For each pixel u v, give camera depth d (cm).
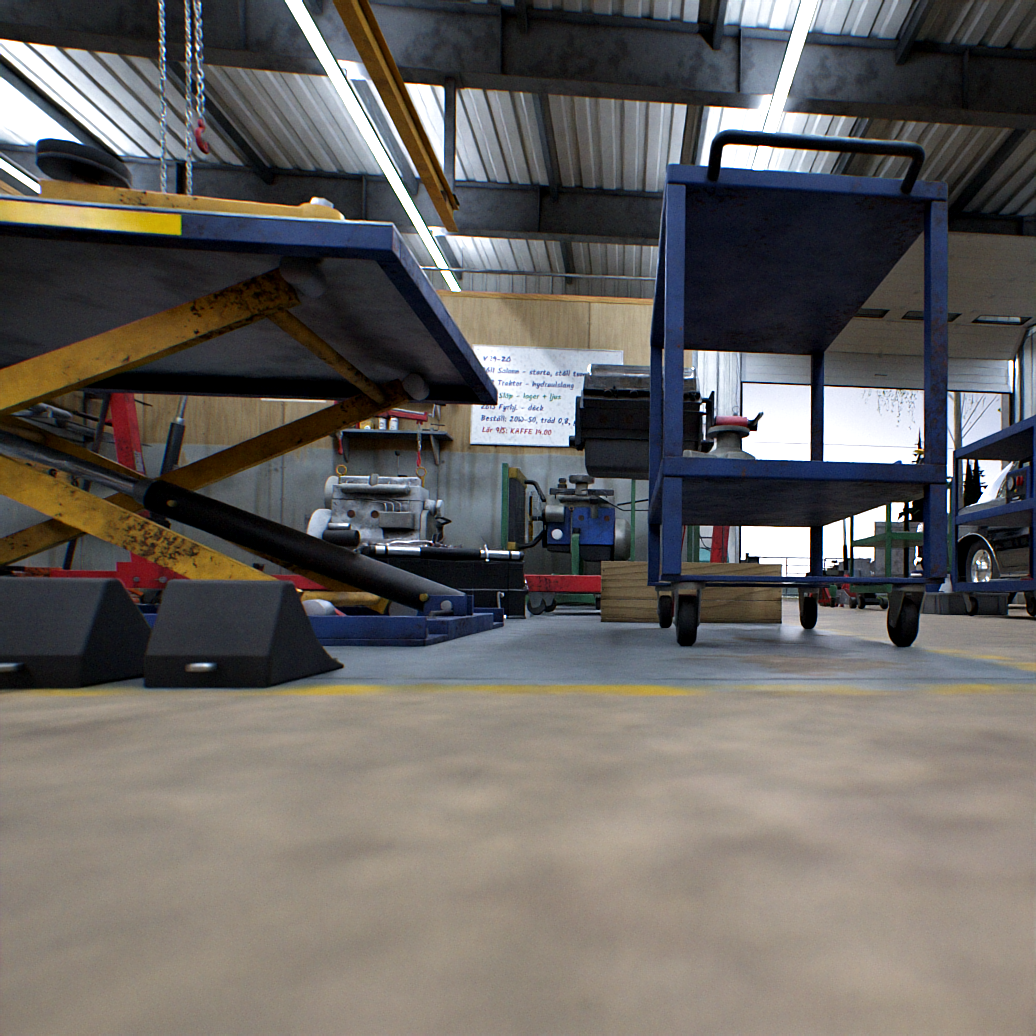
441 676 79.2
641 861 24.9
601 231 900.0
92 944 18.7
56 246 124.6
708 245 147.1
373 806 30.8
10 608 67.3
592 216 899.2
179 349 126.8
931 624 250.4
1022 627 231.0
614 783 35.2
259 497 581.9
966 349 1176.6
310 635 76.5
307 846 25.8
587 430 330.5
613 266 1104.0
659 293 171.0
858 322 1133.6
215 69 702.6
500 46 616.0
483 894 21.9
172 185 853.1
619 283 1143.5
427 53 618.3
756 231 141.2
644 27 634.9
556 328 606.2
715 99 642.1
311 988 16.6
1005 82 667.3
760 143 118.7
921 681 79.4
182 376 197.9
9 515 454.5
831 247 147.3
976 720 54.2
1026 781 36.2
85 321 158.7
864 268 156.6
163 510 153.9
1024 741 46.4
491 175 869.1
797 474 126.1
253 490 581.5
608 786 34.6
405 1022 15.3
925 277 131.4
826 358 1165.3
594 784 34.9
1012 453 363.6
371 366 187.4
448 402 207.5
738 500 154.0
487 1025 15.2
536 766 38.4
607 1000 16.2
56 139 111.1
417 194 879.4
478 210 886.1
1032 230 953.7
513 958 18.1
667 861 24.9
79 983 16.9
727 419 346.9
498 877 23.3
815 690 71.1
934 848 26.4
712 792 33.8
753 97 639.0
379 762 38.8
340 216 121.6
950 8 618.1
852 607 579.1
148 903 21.1
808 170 848.2
